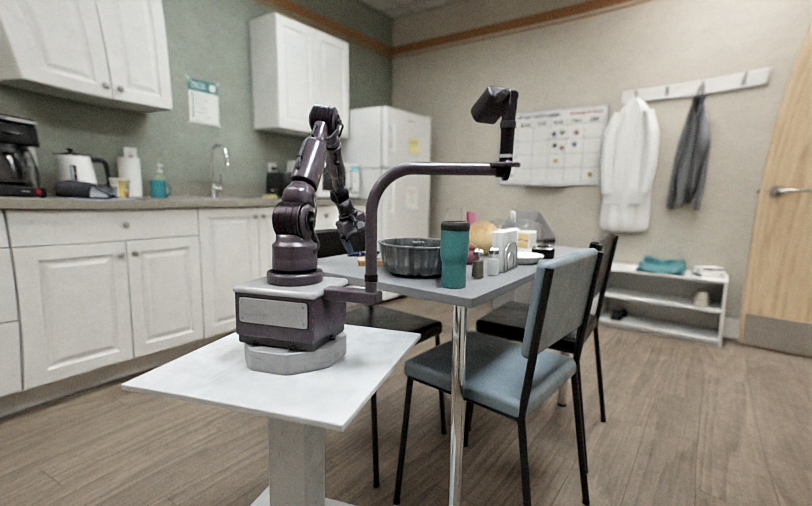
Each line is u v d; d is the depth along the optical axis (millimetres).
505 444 1802
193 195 3091
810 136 2838
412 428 1901
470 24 4166
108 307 2210
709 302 3146
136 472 1616
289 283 967
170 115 2938
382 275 1337
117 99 2415
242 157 3394
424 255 1254
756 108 3050
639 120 3342
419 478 1581
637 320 3425
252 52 3355
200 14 3045
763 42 3023
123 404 2094
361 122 3812
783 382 2546
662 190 3382
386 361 1020
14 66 2170
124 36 2428
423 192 4209
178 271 2469
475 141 4256
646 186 3320
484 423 1956
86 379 2260
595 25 3540
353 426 1909
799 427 2100
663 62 3302
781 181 2906
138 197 2483
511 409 1146
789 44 2973
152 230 2336
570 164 3742
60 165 2325
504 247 1415
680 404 2194
